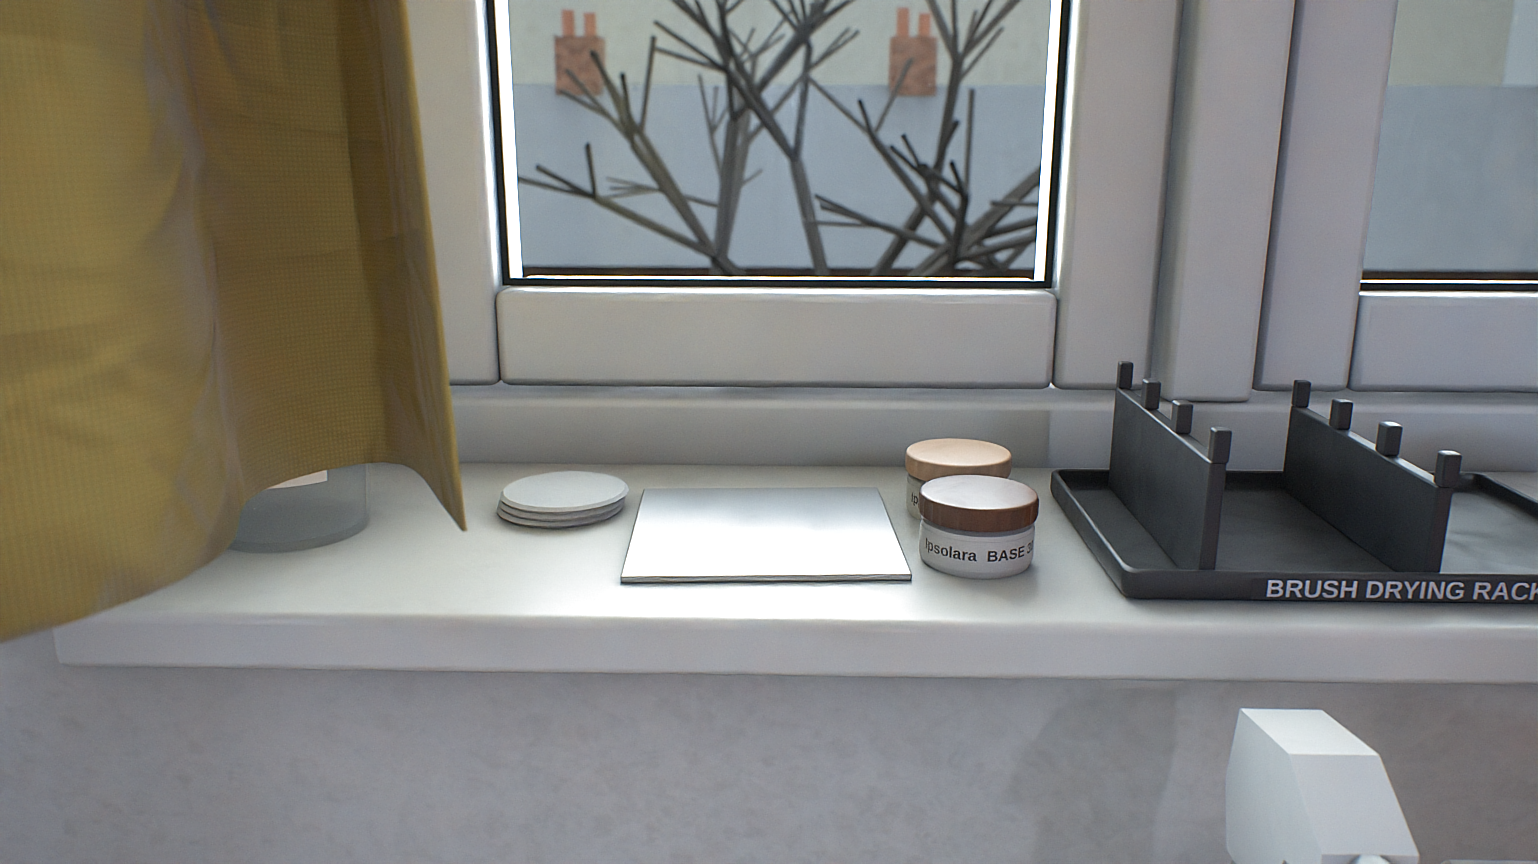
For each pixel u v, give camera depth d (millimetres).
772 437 578
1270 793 341
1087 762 431
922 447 506
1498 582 404
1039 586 424
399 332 351
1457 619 396
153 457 256
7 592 231
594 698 430
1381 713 423
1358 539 455
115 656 402
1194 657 393
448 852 448
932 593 417
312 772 440
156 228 256
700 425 577
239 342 324
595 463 584
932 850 443
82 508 241
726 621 395
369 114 342
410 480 552
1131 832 439
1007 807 437
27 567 233
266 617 398
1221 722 426
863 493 523
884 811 439
